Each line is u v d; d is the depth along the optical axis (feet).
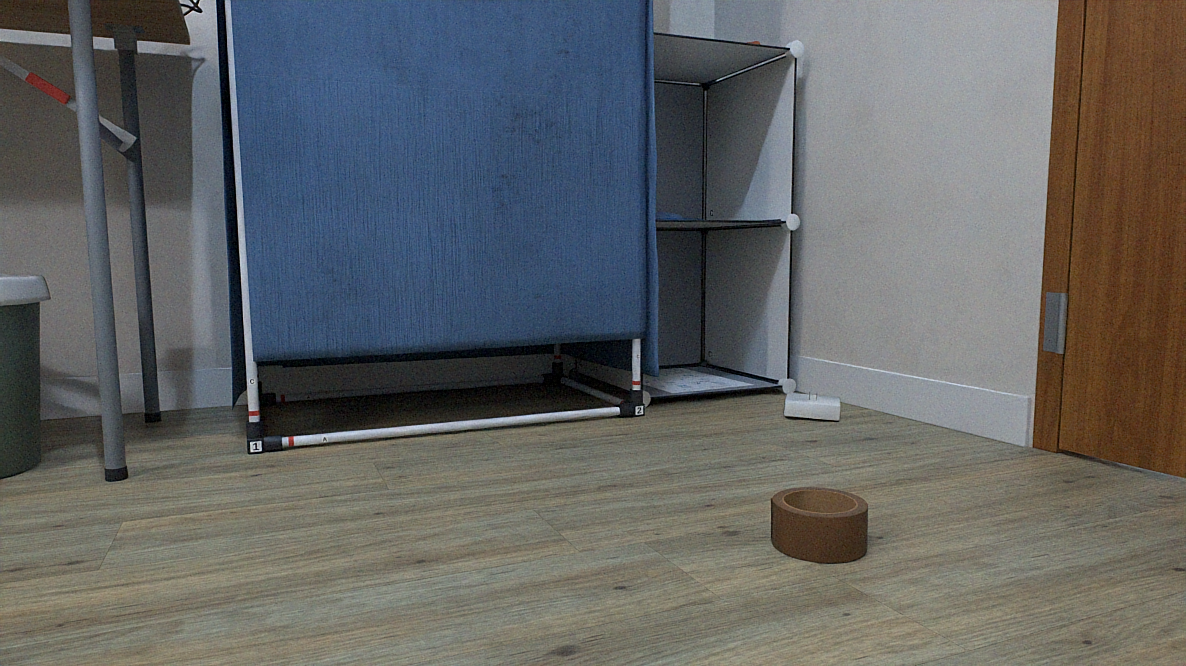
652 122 4.645
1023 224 3.964
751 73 5.775
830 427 4.487
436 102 4.147
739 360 6.113
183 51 5.008
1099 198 3.601
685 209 6.400
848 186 5.112
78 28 3.294
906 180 4.657
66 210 4.851
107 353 3.458
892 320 4.818
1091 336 3.670
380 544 2.721
